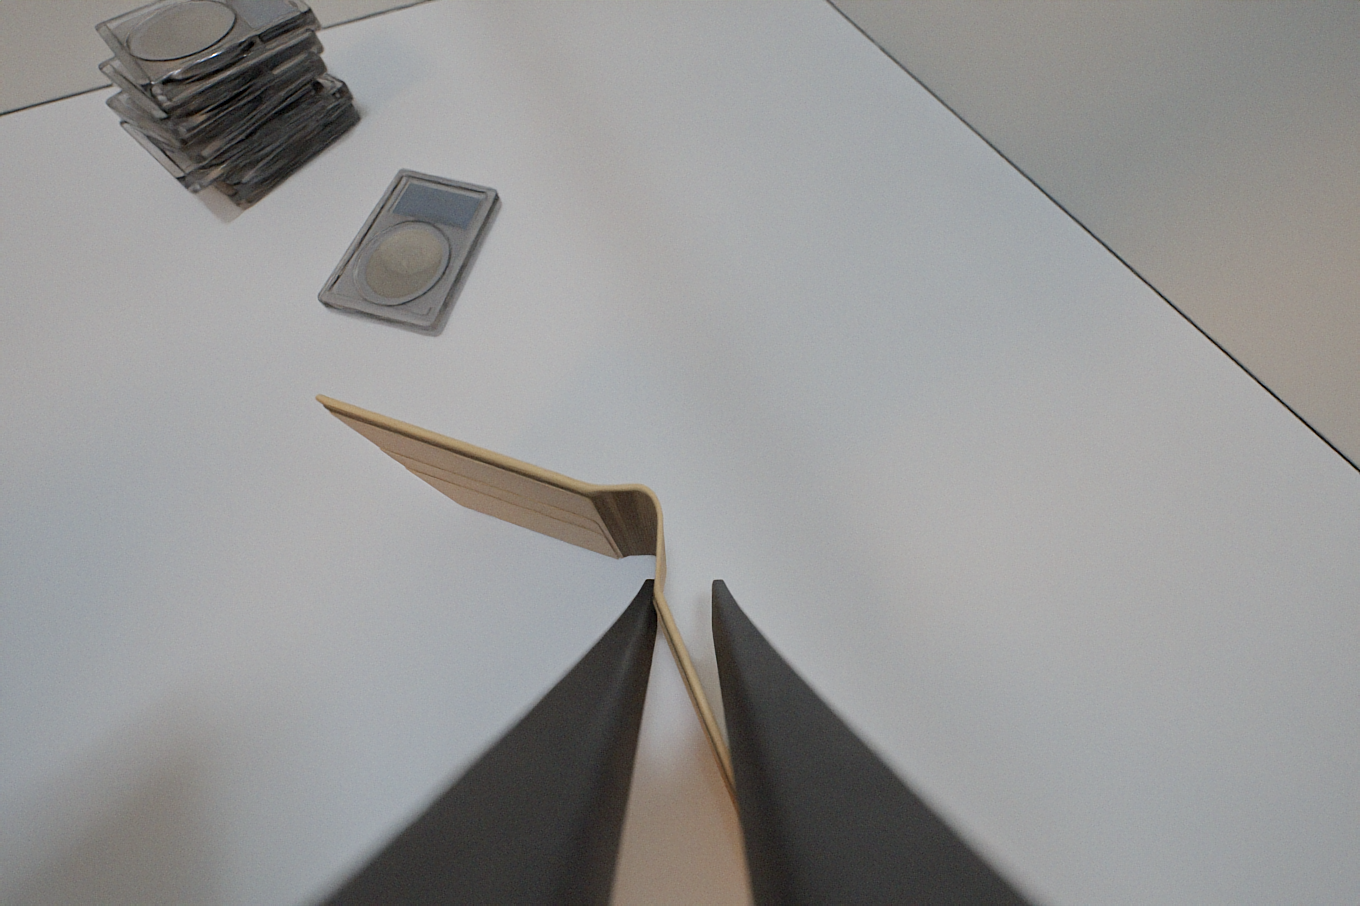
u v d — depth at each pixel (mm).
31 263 173
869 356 176
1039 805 117
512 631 128
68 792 108
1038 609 138
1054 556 146
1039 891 110
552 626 129
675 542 141
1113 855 114
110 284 171
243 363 160
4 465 140
